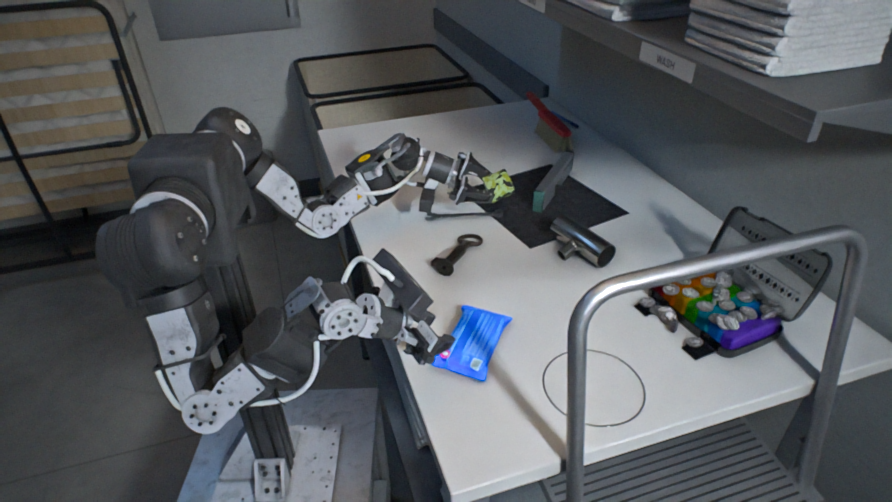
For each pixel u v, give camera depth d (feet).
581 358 2.183
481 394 2.780
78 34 6.960
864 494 3.418
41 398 6.708
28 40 6.838
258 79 9.121
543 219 4.056
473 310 3.191
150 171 2.526
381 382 5.828
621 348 3.010
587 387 2.799
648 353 2.976
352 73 9.277
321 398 4.619
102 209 9.499
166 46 8.468
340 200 3.507
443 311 3.286
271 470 3.901
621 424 2.614
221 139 2.692
